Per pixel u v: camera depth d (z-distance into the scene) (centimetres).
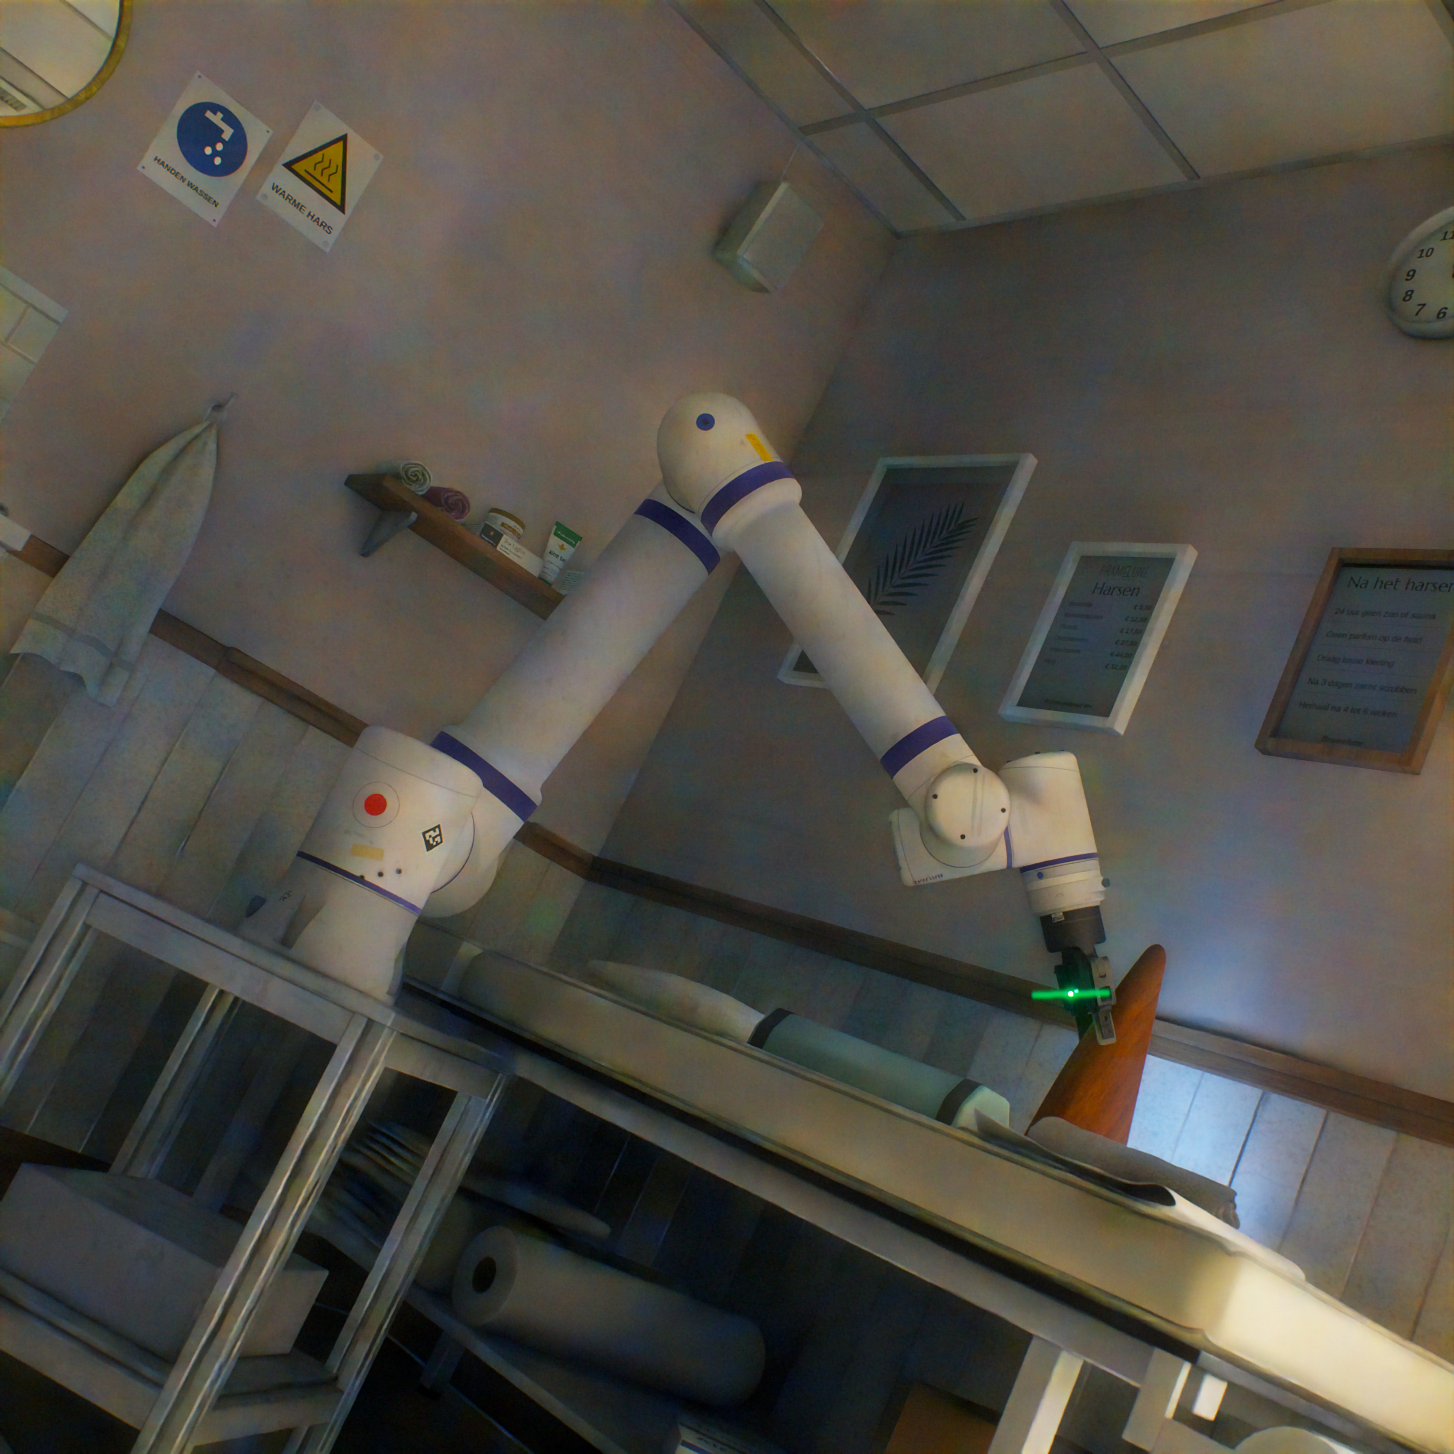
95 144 270.0
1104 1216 144.2
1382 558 243.9
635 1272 240.3
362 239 299.7
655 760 346.1
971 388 334.2
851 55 326.5
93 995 282.0
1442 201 273.2
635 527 223.2
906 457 332.7
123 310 275.1
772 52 336.3
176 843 288.4
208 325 284.0
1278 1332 139.2
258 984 175.2
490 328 317.3
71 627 271.0
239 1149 256.1
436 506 301.5
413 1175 242.0
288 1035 259.4
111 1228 176.0
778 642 337.0
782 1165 173.4
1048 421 313.4
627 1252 283.2
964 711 291.4
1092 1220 144.6
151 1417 162.6
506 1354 202.3
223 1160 254.7
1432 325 257.4
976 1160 156.0
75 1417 191.8
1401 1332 193.2
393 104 301.0
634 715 346.2
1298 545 259.2
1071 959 213.2
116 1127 286.5
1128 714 264.8
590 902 337.1
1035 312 332.0
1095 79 302.3
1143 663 266.0
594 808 342.1
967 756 200.8
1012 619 294.4
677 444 210.9
